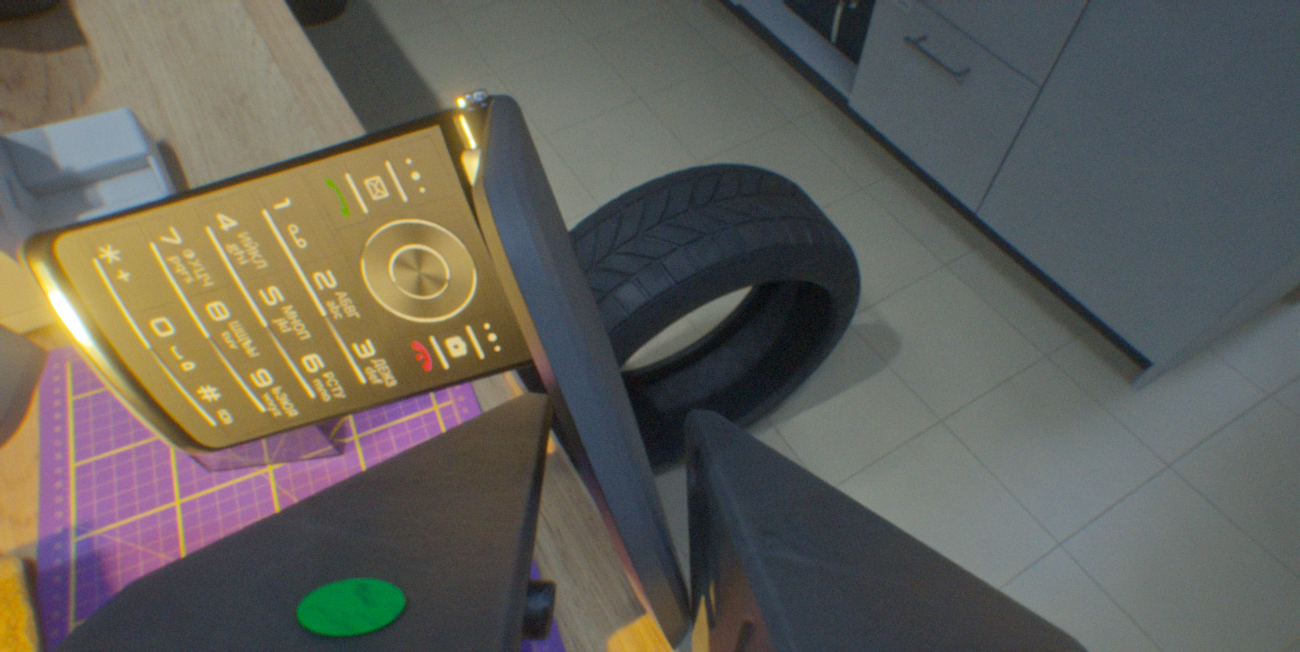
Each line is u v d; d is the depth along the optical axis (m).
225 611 0.050
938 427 1.514
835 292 1.169
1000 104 1.509
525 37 2.210
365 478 0.071
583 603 0.420
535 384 1.084
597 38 2.215
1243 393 1.569
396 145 0.156
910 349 1.618
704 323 1.650
